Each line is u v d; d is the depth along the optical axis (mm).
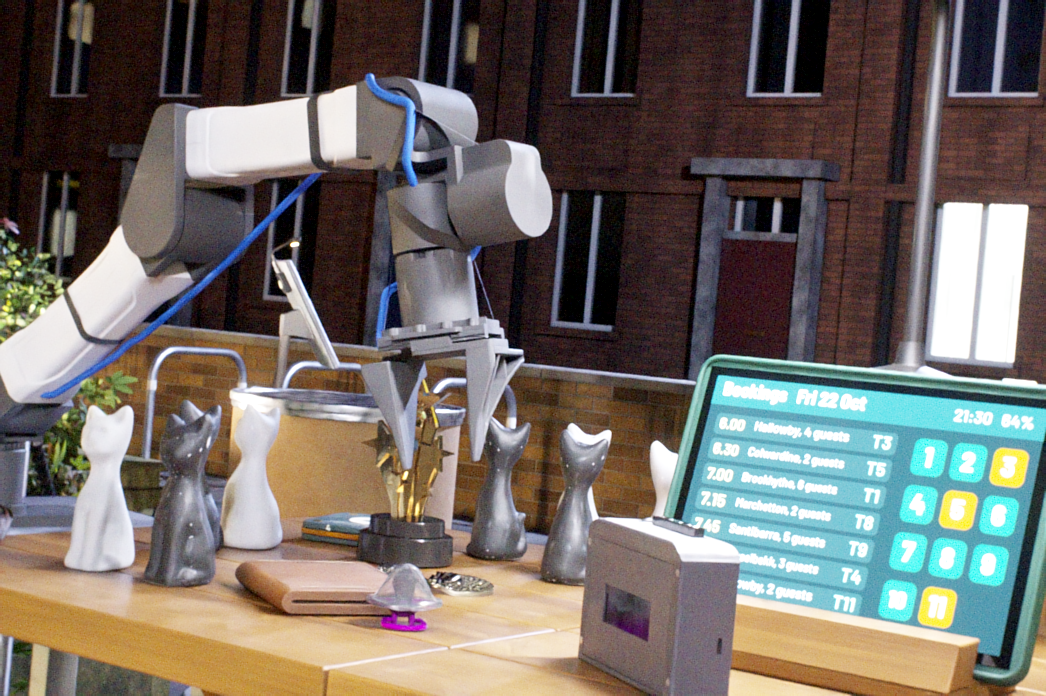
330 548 1422
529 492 9674
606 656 1009
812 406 1124
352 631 1070
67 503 1776
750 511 1121
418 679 948
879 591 1056
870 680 1004
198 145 1413
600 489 9407
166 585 1170
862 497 1084
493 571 1372
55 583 1148
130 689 4728
